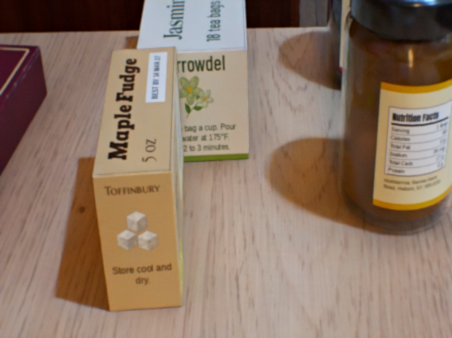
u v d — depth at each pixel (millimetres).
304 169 482
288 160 489
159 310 397
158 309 398
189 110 476
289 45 602
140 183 362
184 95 471
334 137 506
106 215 370
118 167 364
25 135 525
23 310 402
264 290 405
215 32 473
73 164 497
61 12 691
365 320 386
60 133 524
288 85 558
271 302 398
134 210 369
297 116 527
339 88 551
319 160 488
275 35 616
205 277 414
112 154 372
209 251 429
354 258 420
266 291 404
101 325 391
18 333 390
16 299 408
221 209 456
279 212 452
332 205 454
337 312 391
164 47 451
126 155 371
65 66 594
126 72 431
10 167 498
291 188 468
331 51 555
